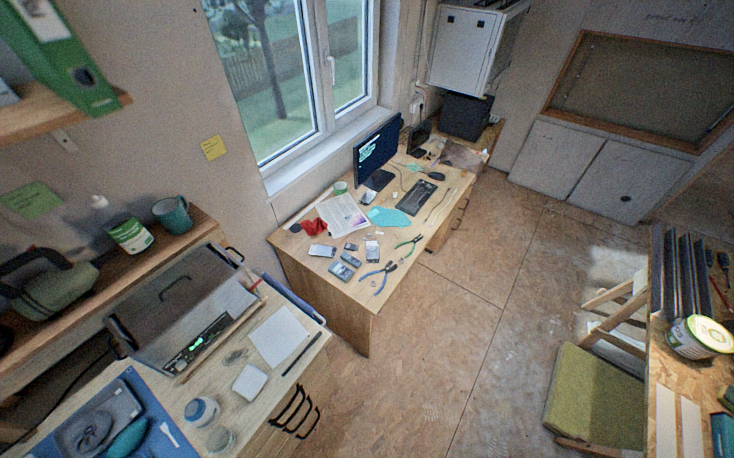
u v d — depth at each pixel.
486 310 1.931
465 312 1.921
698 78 1.898
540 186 2.733
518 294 2.014
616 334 1.801
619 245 2.321
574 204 2.635
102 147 0.731
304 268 1.388
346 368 1.679
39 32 0.388
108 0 0.626
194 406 0.712
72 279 0.695
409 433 1.468
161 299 0.741
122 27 0.664
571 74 2.279
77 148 0.688
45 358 0.682
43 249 0.647
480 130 2.222
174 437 0.747
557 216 2.545
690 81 1.927
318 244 1.379
